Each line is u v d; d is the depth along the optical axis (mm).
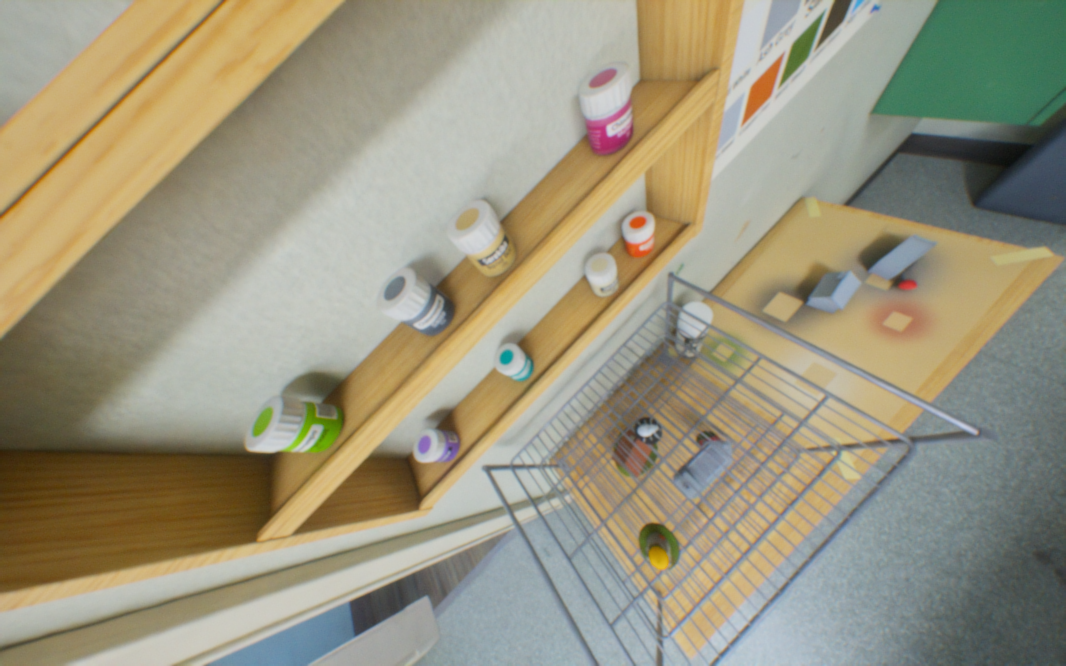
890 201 1407
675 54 192
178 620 235
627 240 299
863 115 686
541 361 310
